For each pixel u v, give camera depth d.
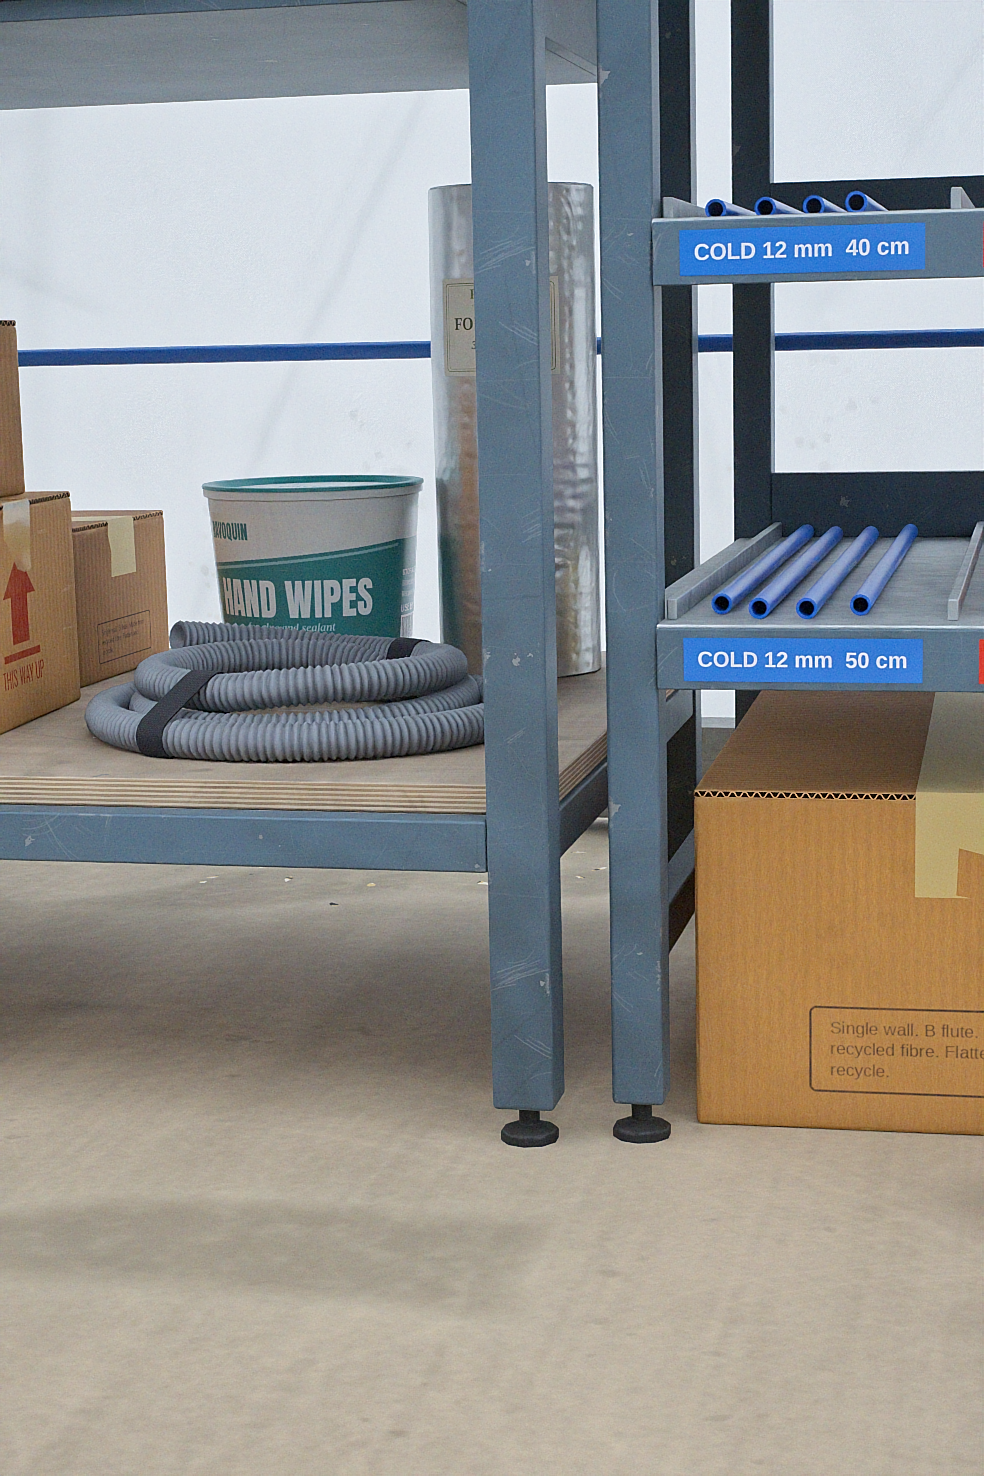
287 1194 1.330
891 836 1.380
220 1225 1.285
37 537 1.664
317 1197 1.324
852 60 2.187
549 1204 1.305
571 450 1.787
